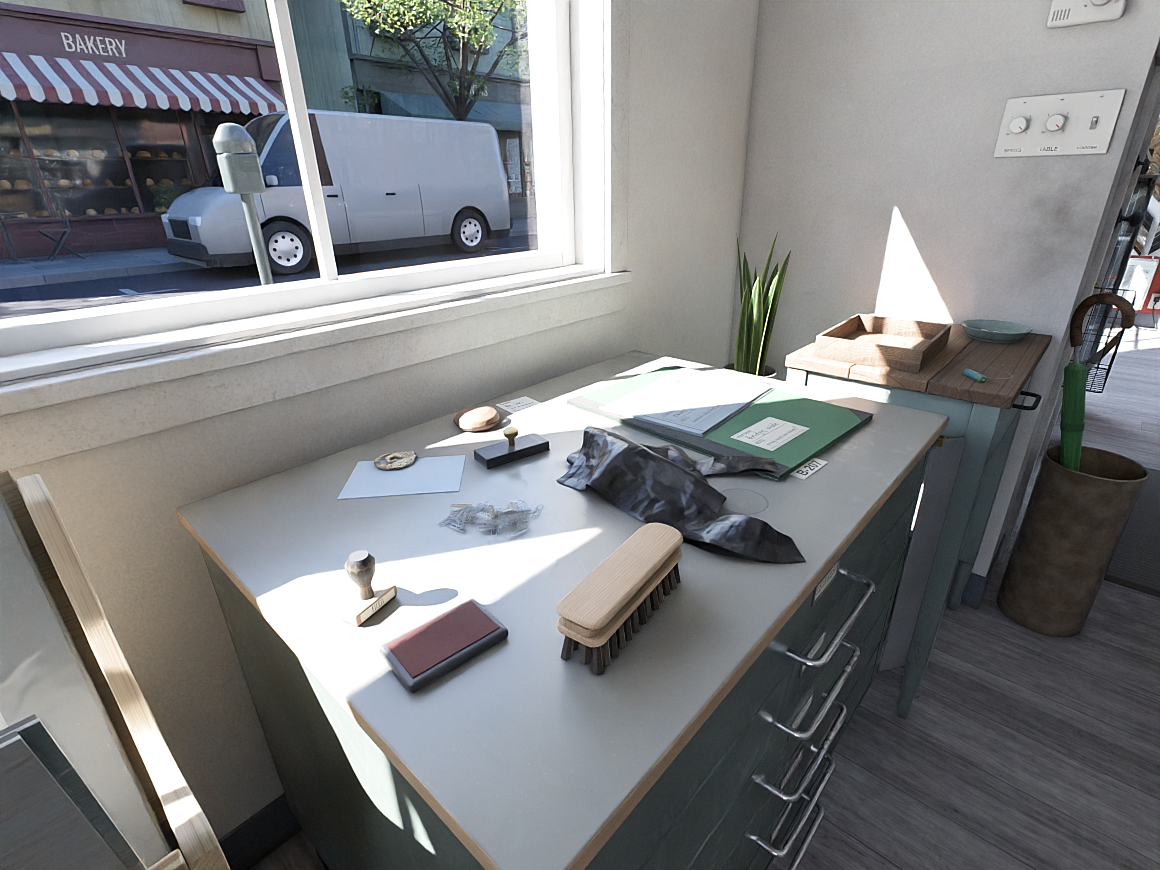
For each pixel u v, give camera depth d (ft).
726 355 6.344
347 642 1.756
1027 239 4.365
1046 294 4.390
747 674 1.879
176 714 2.935
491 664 1.666
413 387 3.477
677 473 2.430
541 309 4.033
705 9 4.578
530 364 4.155
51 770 0.794
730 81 5.078
